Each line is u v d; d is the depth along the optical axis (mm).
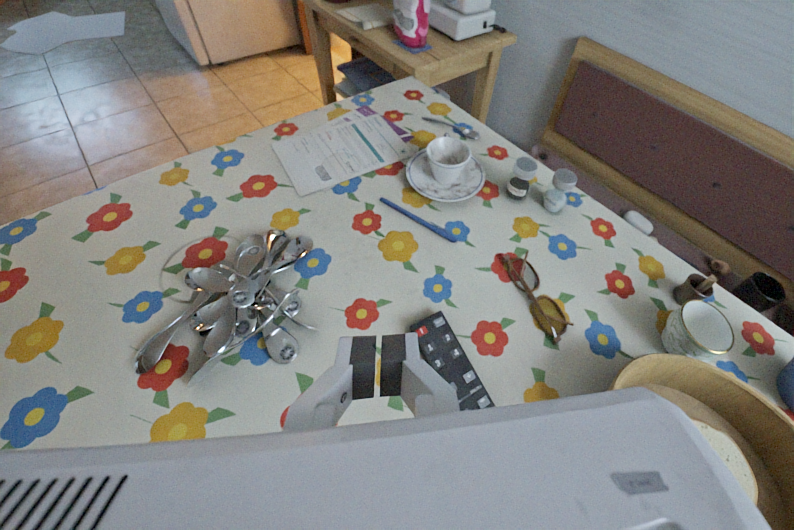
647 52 916
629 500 83
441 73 1041
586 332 465
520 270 499
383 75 1281
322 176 580
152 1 2464
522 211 601
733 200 885
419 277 483
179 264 438
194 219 486
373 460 86
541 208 613
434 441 92
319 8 1073
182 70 1933
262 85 1951
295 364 383
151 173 528
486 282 494
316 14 1189
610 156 1075
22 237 423
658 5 848
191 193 516
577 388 413
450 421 99
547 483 85
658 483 88
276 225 502
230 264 426
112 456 77
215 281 412
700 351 411
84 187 1305
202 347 377
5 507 63
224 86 1890
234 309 393
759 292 785
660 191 1014
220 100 1802
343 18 1029
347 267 475
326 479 80
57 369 336
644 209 1104
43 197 1244
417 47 960
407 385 129
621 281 532
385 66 1048
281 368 377
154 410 330
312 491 77
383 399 374
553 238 570
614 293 515
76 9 2231
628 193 1117
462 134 724
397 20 960
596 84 997
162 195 504
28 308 369
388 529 72
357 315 432
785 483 358
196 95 1800
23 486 67
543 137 1250
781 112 777
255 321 394
